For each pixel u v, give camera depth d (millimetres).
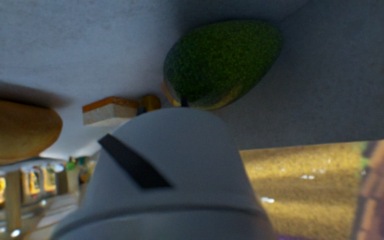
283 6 149
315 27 146
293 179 175
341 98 135
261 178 207
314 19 146
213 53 115
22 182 8861
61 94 242
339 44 134
